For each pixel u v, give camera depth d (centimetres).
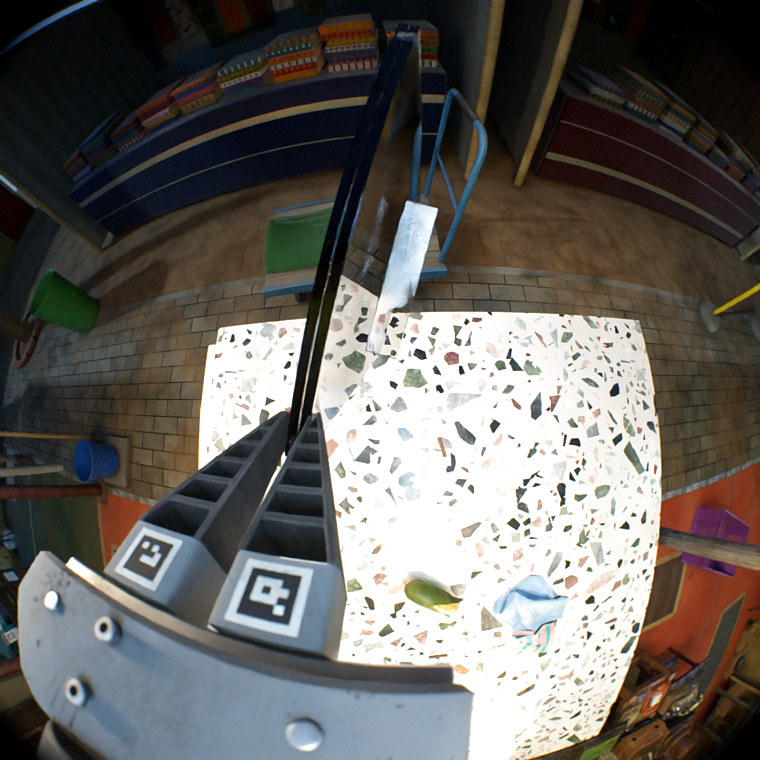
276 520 7.5
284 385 70.0
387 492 62.8
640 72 116.1
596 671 43.6
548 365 65.7
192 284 170.1
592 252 151.8
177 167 148.3
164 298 170.7
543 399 64.0
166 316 166.9
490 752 39.0
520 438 62.7
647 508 54.4
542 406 63.7
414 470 63.3
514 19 77.1
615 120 95.6
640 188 142.3
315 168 175.7
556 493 59.0
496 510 59.7
